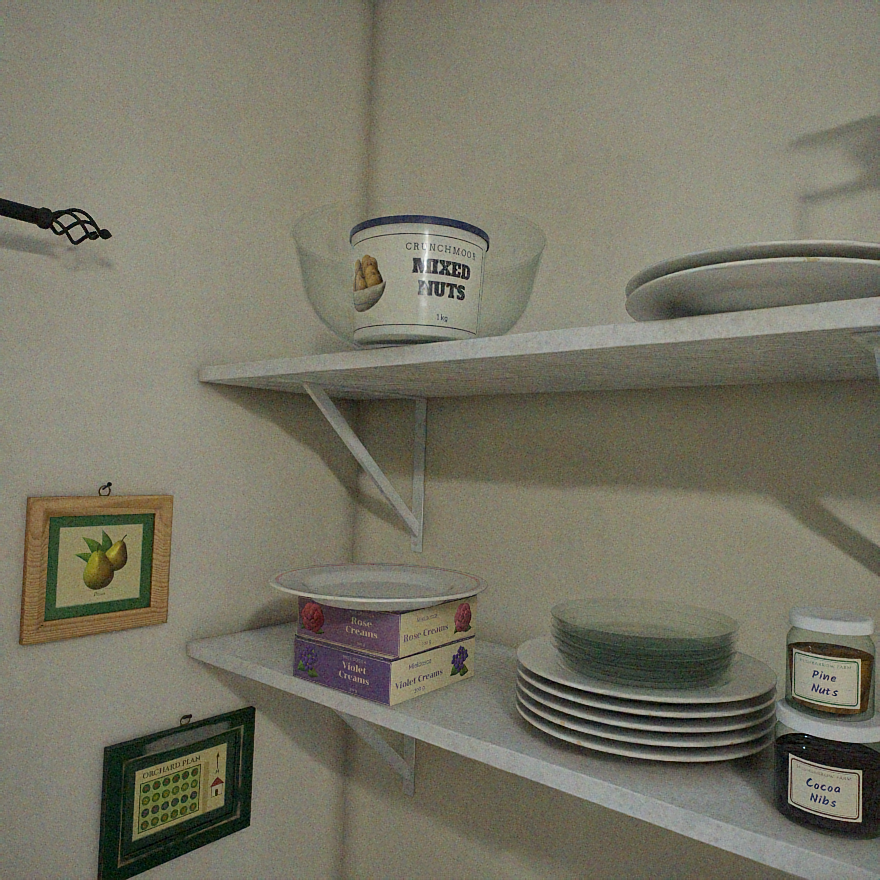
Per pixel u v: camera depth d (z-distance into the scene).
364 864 1.321
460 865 1.184
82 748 0.991
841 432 0.858
